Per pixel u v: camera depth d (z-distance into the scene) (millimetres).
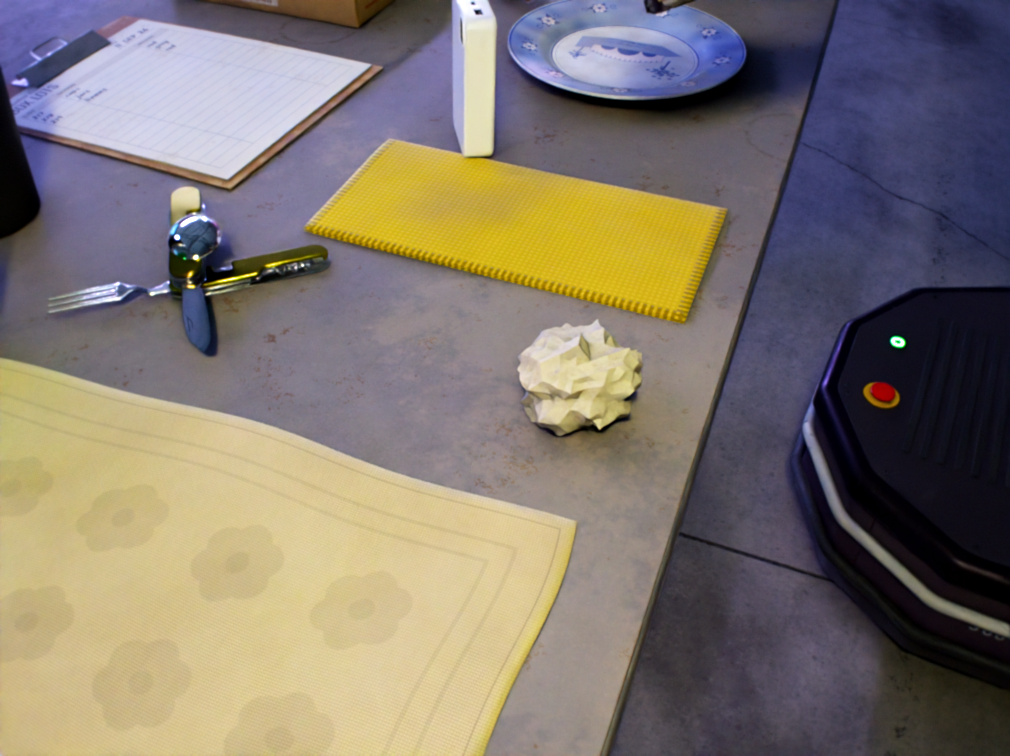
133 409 525
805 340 1682
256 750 383
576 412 490
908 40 2651
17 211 644
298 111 769
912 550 1104
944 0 2914
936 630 1134
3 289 605
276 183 698
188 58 843
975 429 1179
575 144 742
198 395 534
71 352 560
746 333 1695
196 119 759
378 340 570
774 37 895
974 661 1114
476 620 428
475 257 626
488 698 401
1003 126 2290
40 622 425
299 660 413
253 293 602
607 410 493
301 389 538
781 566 1333
